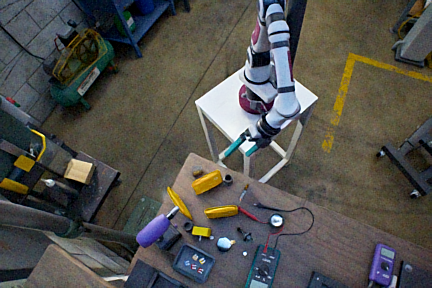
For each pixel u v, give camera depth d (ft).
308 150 6.520
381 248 2.732
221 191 3.390
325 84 7.364
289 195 3.257
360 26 8.288
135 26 8.545
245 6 9.353
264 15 2.039
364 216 5.617
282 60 1.988
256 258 2.853
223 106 3.889
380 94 7.002
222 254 3.033
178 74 8.167
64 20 7.344
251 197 3.307
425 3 7.361
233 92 3.984
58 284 1.541
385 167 6.056
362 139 6.466
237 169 6.525
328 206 5.834
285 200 3.235
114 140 7.344
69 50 6.898
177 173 6.665
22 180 4.193
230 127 3.715
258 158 6.590
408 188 5.752
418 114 6.579
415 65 7.281
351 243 2.896
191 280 2.935
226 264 2.975
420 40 6.649
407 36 7.307
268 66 3.113
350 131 6.609
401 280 2.613
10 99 2.169
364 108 6.863
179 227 3.239
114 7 6.817
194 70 8.162
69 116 7.972
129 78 8.360
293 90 2.040
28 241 3.502
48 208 4.655
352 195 5.869
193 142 7.012
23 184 4.036
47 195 5.566
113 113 7.789
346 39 8.080
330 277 2.763
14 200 4.035
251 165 3.892
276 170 5.924
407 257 2.742
